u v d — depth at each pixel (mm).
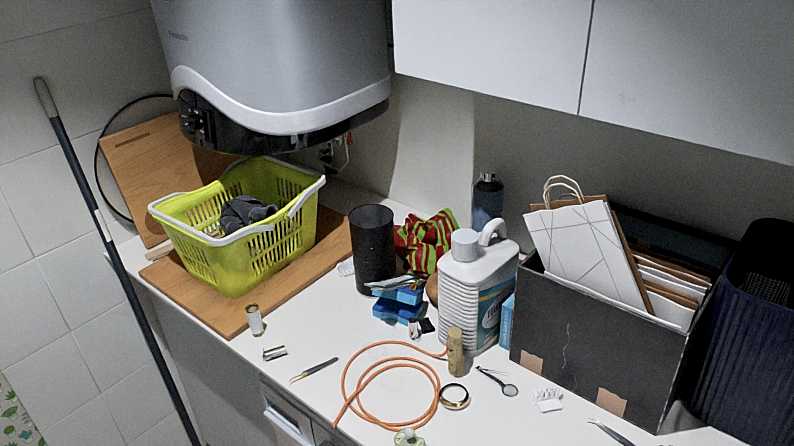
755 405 940
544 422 1040
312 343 1233
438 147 1497
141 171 1503
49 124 1349
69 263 1497
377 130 1620
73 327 1564
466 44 900
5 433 1370
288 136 1266
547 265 1072
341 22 1225
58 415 1617
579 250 1010
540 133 1278
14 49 1246
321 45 1205
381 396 1106
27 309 1453
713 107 708
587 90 804
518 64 856
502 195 1346
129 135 1467
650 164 1145
